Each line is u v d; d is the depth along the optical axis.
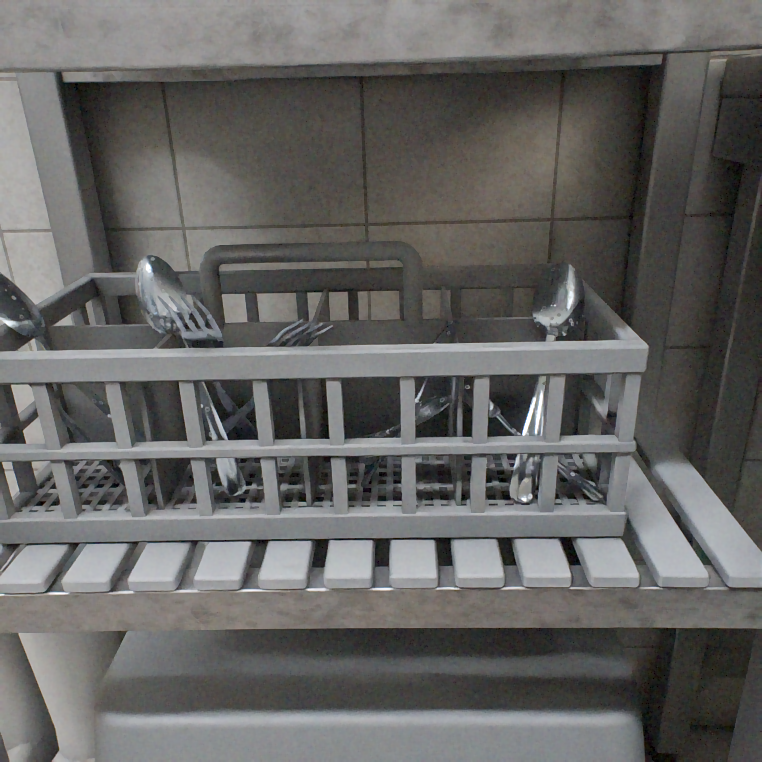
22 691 0.874
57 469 0.449
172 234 0.745
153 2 0.309
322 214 0.733
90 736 0.851
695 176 0.710
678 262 0.746
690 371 0.796
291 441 0.442
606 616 0.442
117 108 0.696
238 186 0.724
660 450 0.568
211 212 0.735
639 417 0.625
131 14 0.311
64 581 0.439
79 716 0.831
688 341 0.782
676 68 0.624
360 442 0.438
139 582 0.437
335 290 0.600
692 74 0.626
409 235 0.740
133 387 0.536
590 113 0.688
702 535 0.464
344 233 0.741
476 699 0.554
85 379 0.421
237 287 0.600
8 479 0.874
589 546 0.453
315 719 0.543
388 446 0.436
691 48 0.312
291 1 0.308
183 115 0.697
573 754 0.542
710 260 0.745
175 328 0.488
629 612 0.440
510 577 0.445
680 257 0.744
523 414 0.538
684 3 0.305
